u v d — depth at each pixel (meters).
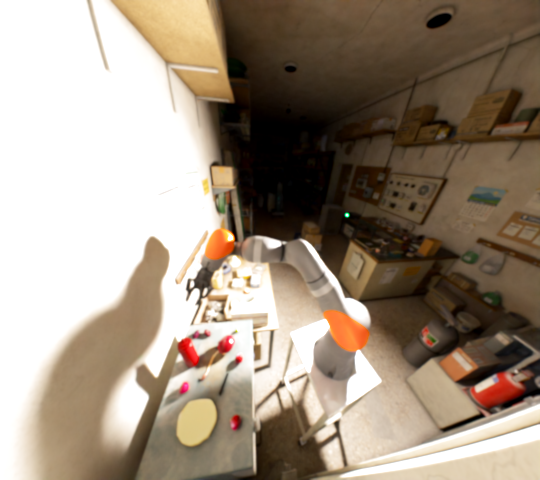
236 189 2.632
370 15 1.527
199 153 1.242
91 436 0.355
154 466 0.413
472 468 0.144
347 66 2.428
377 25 1.636
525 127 1.337
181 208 0.915
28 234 0.267
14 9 0.226
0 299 0.229
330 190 5.639
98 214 0.408
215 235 0.669
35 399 0.261
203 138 1.345
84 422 0.343
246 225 3.450
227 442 0.468
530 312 1.468
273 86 3.296
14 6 0.225
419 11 1.416
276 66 2.572
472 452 0.147
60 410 0.298
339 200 5.710
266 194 6.133
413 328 1.920
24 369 0.251
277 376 1.414
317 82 3.006
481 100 1.620
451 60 2.017
